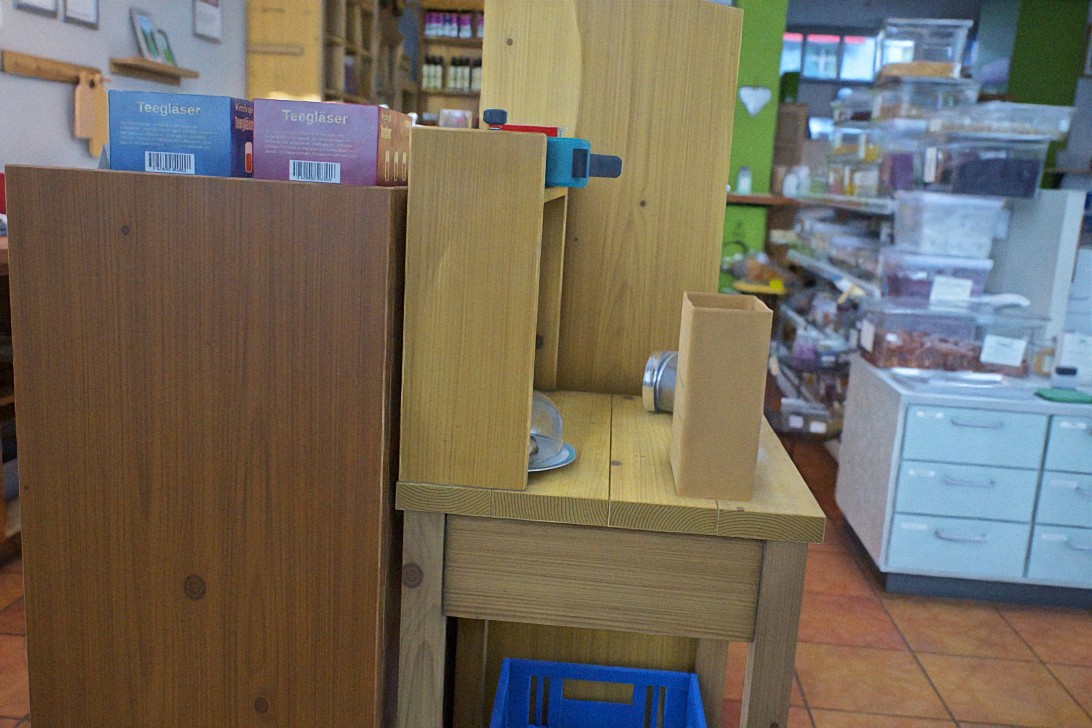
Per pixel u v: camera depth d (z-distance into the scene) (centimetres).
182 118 100.5
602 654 156.4
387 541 103.7
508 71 140.5
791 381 524.1
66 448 100.7
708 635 102.9
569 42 139.1
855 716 222.0
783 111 822.5
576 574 102.7
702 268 143.8
